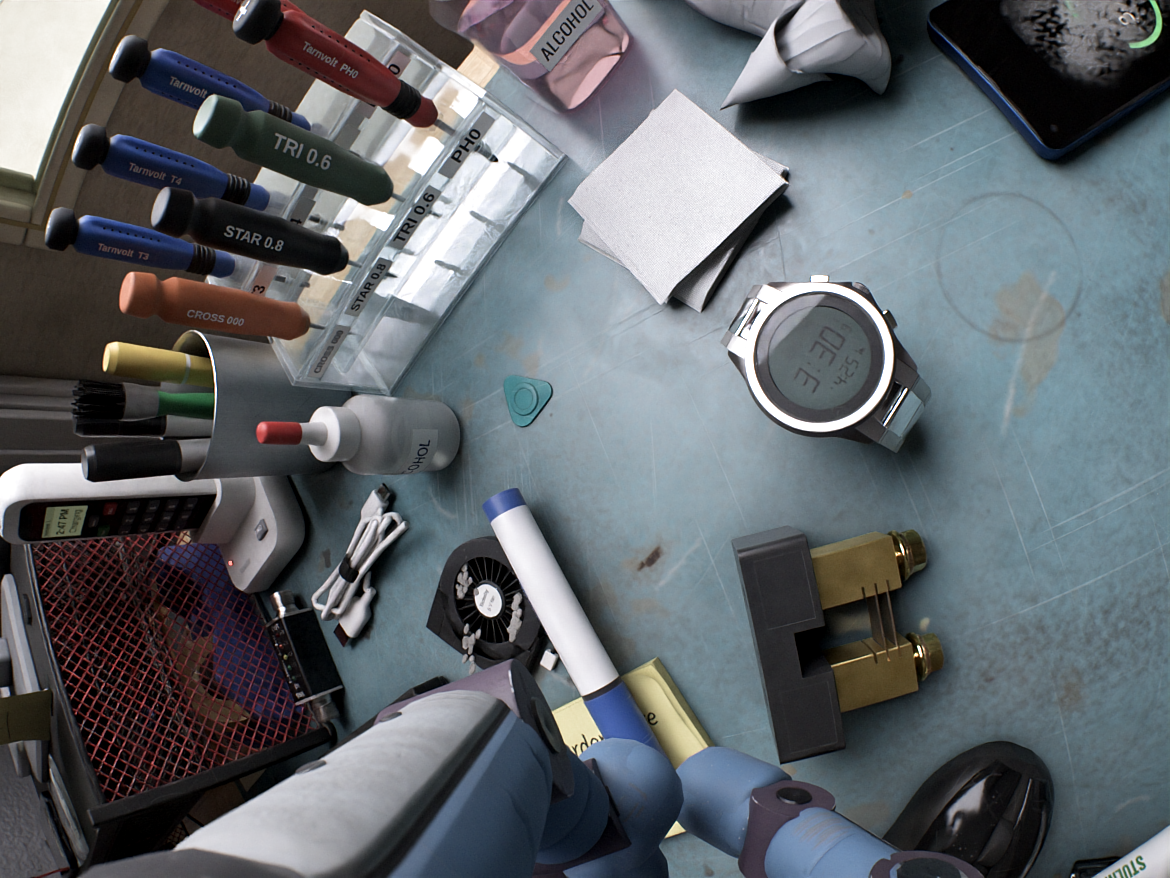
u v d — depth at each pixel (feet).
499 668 0.196
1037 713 0.485
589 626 0.696
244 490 1.019
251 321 0.683
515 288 0.840
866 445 0.606
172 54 0.471
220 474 0.821
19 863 1.362
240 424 0.791
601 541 0.760
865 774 0.577
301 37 0.461
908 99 0.578
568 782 0.186
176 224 0.513
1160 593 0.425
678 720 0.669
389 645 0.950
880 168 0.599
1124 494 0.458
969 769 0.484
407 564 0.929
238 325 0.671
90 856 0.714
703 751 0.351
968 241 0.551
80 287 1.258
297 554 1.085
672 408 0.720
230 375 0.779
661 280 0.690
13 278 1.068
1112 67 0.420
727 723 0.666
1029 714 0.490
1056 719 0.473
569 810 0.200
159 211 0.501
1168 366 0.433
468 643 0.822
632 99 0.758
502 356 0.847
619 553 0.747
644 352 0.740
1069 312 0.494
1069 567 0.486
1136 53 0.401
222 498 0.981
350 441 0.704
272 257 0.638
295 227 0.652
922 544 0.535
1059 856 0.437
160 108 1.086
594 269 0.779
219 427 0.758
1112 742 0.431
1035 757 0.466
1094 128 0.442
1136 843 0.386
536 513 0.810
